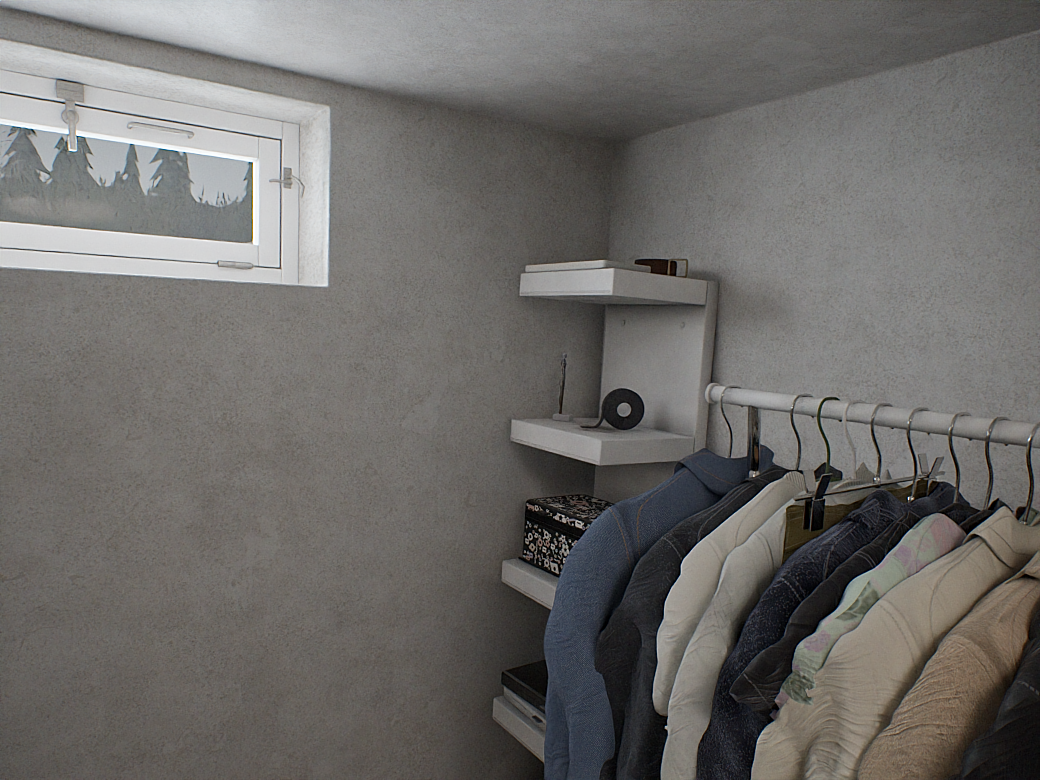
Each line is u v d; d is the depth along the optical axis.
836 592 0.722
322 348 1.409
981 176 1.092
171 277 1.253
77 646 1.230
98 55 1.164
